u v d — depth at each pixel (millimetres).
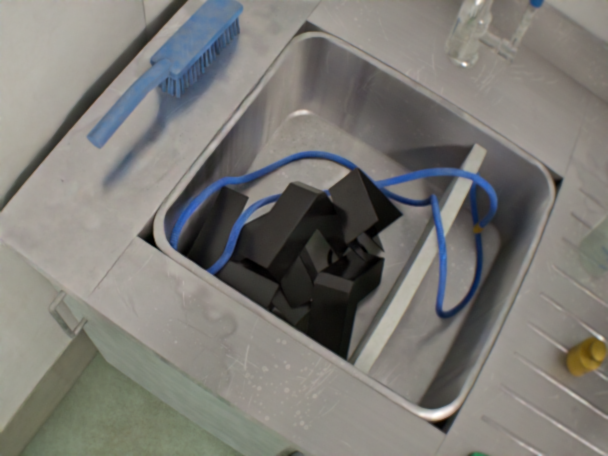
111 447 1553
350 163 1053
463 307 945
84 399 1605
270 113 1002
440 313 877
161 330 762
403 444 695
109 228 816
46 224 820
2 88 743
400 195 1039
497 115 870
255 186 1053
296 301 912
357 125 1052
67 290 797
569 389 702
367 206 859
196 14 874
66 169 851
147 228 833
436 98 882
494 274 926
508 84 892
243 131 926
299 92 1055
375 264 939
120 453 1547
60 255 803
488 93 885
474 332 836
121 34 915
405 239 1008
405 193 1041
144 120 877
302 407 719
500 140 854
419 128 954
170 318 767
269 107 978
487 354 733
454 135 911
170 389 1182
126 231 813
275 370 738
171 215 847
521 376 717
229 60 914
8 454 1460
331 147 1078
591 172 829
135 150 859
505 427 693
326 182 1052
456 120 883
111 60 932
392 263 993
